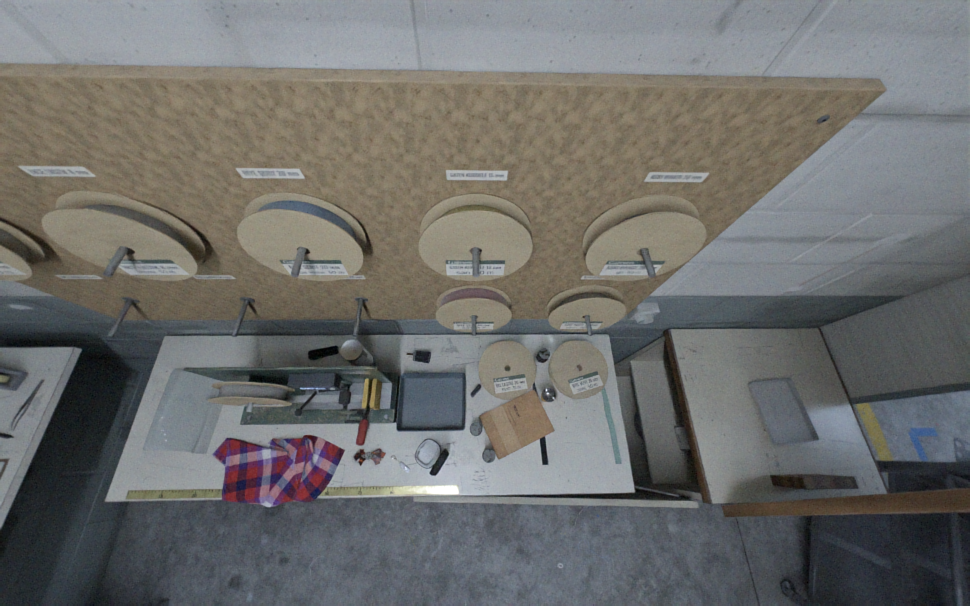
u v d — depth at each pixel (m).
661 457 1.494
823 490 1.081
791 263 0.852
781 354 1.253
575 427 1.192
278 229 0.572
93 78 0.385
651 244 0.620
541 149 0.484
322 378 0.933
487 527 1.797
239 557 1.720
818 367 1.237
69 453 1.533
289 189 0.551
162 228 0.604
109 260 0.636
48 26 0.361
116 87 0.395
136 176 0.521
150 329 1.234
